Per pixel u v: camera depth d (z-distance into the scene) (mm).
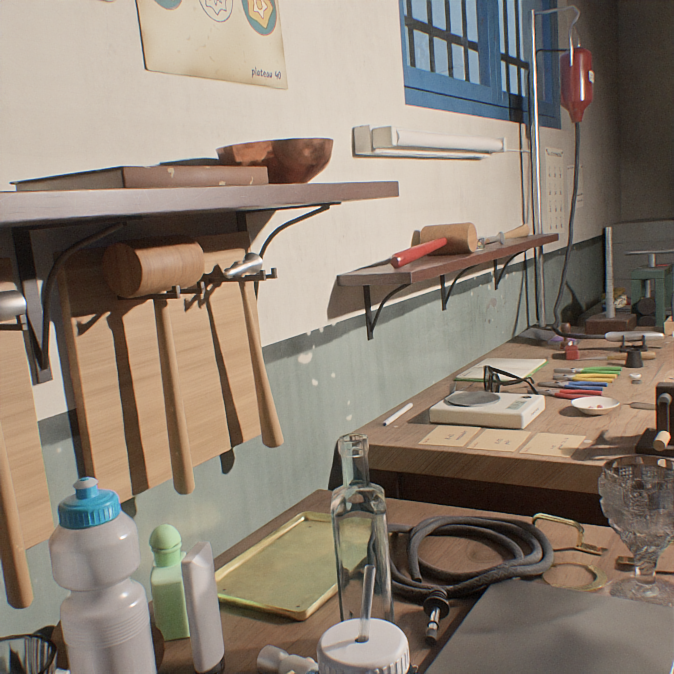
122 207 619
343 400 1330
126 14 887
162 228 943
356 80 1348
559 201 2502
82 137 836
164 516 956
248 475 1101
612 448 1150
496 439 1235
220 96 1033
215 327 1008
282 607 885
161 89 938
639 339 1794
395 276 1245
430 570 926
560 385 1526
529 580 901
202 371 988
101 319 843
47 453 804
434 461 1220
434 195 1647
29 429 766
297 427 1208
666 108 3202
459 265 1405
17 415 754
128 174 653
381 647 525
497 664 712
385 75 1442
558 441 1199
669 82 3177
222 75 1033
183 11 966
